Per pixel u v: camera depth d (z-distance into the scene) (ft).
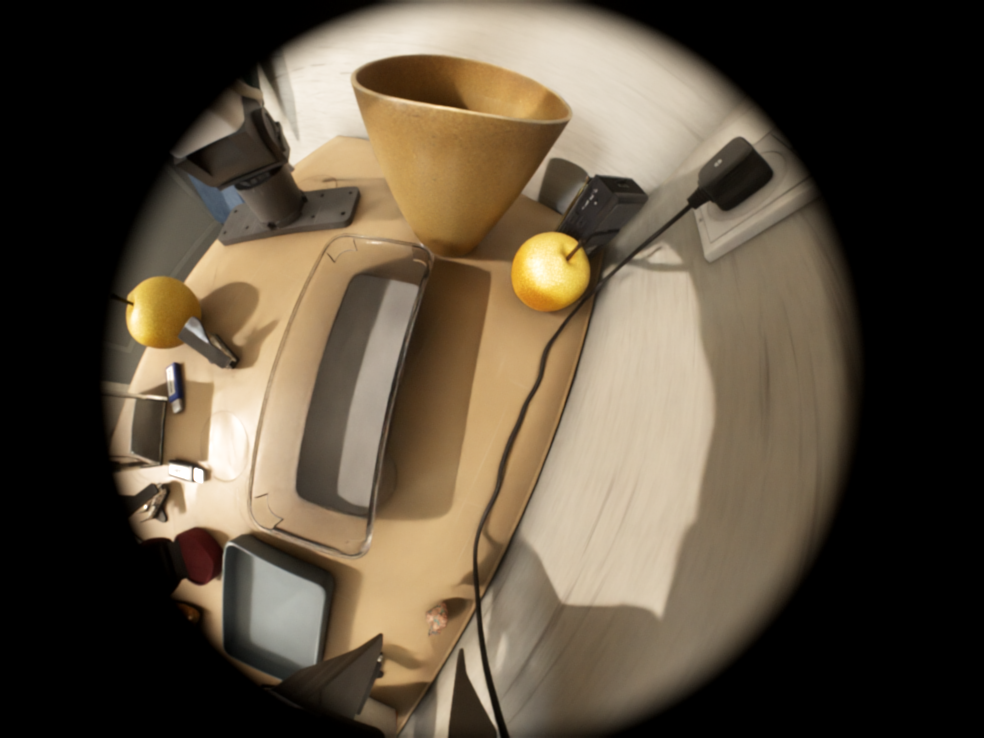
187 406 0.438
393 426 0.599
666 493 0.272
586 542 0.367
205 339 0.404
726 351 0.261
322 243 0.654
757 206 0.205
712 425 0.247
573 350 0.770
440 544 0.555
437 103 0.412
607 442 0.468
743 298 0.246
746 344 0.228
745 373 0.219
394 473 0.574
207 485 0.414
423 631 0.473
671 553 0.211
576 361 0.764
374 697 0.355
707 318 0.316
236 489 0.443
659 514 0.264
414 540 0.543
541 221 0.879
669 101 0.343
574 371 0.755
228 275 0.548
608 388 0.556
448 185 0.371
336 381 0.576
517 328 0.739
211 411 0.465
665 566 0.207
